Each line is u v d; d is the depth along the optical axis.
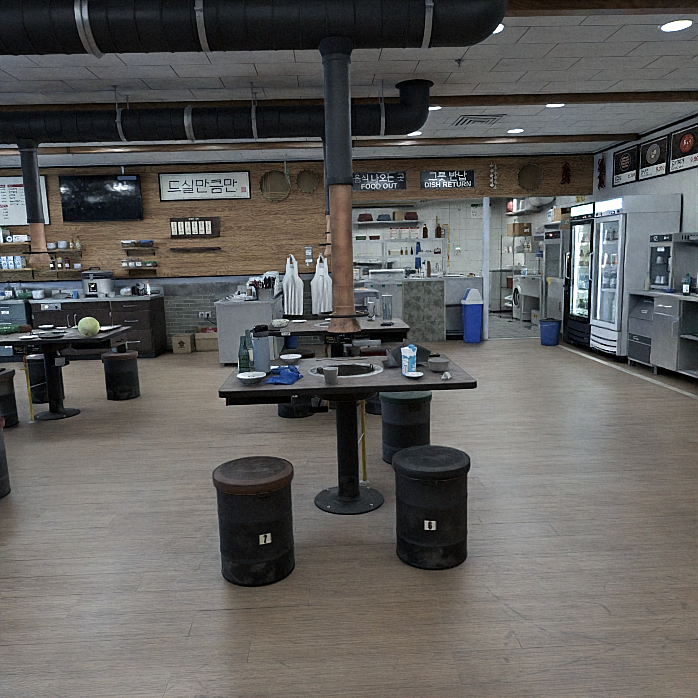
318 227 8.497
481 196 8.547
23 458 4.022
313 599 2.264
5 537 2.858
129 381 5.656
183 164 8.273
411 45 2.820
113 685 1.835
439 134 6.908
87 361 7.942
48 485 3.518
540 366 6.684
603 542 2.637
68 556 2.654
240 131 4.775
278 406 4.904
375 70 4.444
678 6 3.258
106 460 3.931
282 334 4.735
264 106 4.782
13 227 8.340
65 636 2.083
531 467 3.576
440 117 6.044
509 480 3.383
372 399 4.857
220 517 2.392
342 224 2.896
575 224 7.623
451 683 1.800
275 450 4.036
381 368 3.069
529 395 5.358
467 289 8.630
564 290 8.242
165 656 1.963
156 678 1.860
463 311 8.559
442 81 4.779
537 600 2.215
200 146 7.014
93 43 2.712
